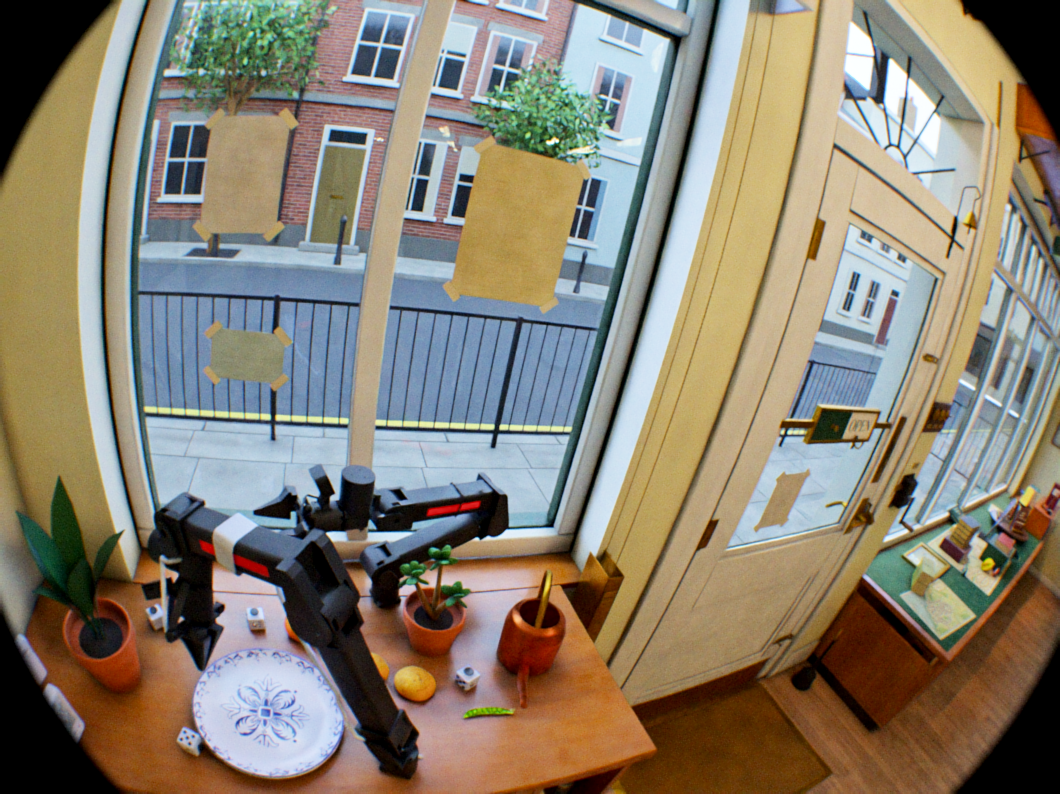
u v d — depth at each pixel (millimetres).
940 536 2549
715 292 991
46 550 462
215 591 874
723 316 1024
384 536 1122
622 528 1190
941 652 1534
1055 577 2984
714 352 1057
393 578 957
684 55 859
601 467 1206
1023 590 3012
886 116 1095
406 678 806
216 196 719
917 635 1681
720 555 1439
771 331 1101
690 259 943
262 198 756
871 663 1889
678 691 1808
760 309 1034
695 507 1232
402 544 996
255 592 914
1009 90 1122
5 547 518
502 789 662
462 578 1142
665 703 1821
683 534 1264
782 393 1206
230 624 813
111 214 617
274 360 886
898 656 1755
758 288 1028
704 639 1677
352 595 564
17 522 581
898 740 1679
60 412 612
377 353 922
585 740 788
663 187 973
